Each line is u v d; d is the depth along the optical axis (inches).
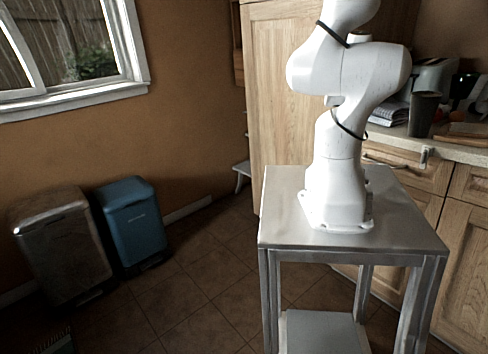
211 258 72.30
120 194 64.04
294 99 54.76
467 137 37.25
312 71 24.36
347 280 63.13
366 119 25.40
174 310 60.14
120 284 67.57
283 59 53.62
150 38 67.14
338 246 24.57
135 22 63.55
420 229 25.52
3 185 58.38
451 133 38.11
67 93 63.52
